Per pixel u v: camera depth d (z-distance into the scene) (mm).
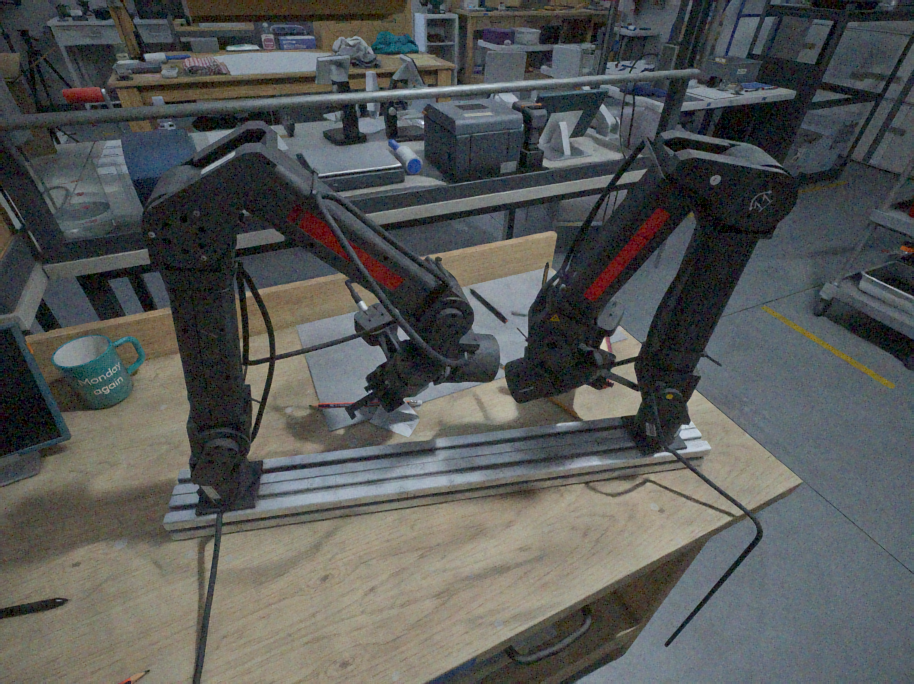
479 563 578
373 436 727
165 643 503
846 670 1190
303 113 3571
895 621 1283
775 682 1166
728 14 4011
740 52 3999
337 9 992
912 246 2688
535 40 4610
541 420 761
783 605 1308
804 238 3102
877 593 1340
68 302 2336
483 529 613
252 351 875
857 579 1369
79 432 719
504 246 1041
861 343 2240
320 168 1210
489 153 1263
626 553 593
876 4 3112
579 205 2450
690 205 434
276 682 479
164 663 489
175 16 4523
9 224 870
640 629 1078
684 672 1178
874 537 1472
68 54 4697
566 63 1634
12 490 640
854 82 4224
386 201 1122
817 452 1726
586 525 621
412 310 486
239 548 585
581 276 517
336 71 1430
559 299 543
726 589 1338
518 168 1361
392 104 1508
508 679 956
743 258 477
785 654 1215
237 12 933
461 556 585
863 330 2322
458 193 1192
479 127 1212
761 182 414
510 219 2279
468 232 3046
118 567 564
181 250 365
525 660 582
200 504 580
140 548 582
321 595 545
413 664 494
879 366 2113
